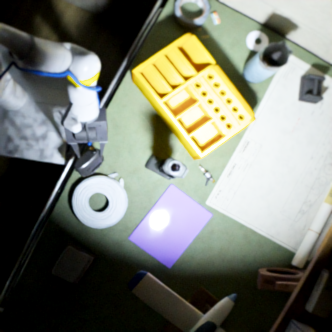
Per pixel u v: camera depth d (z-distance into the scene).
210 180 1.516
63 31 2.253
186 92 1.388
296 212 1.543
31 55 0.907
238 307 1.588
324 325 1.019
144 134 1.498
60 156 1.519
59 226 1.536
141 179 1.519
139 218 1.537
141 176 1.518
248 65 1.389
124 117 1.489
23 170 2.352
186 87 1.353
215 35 1.455
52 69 0.976
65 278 1.501
